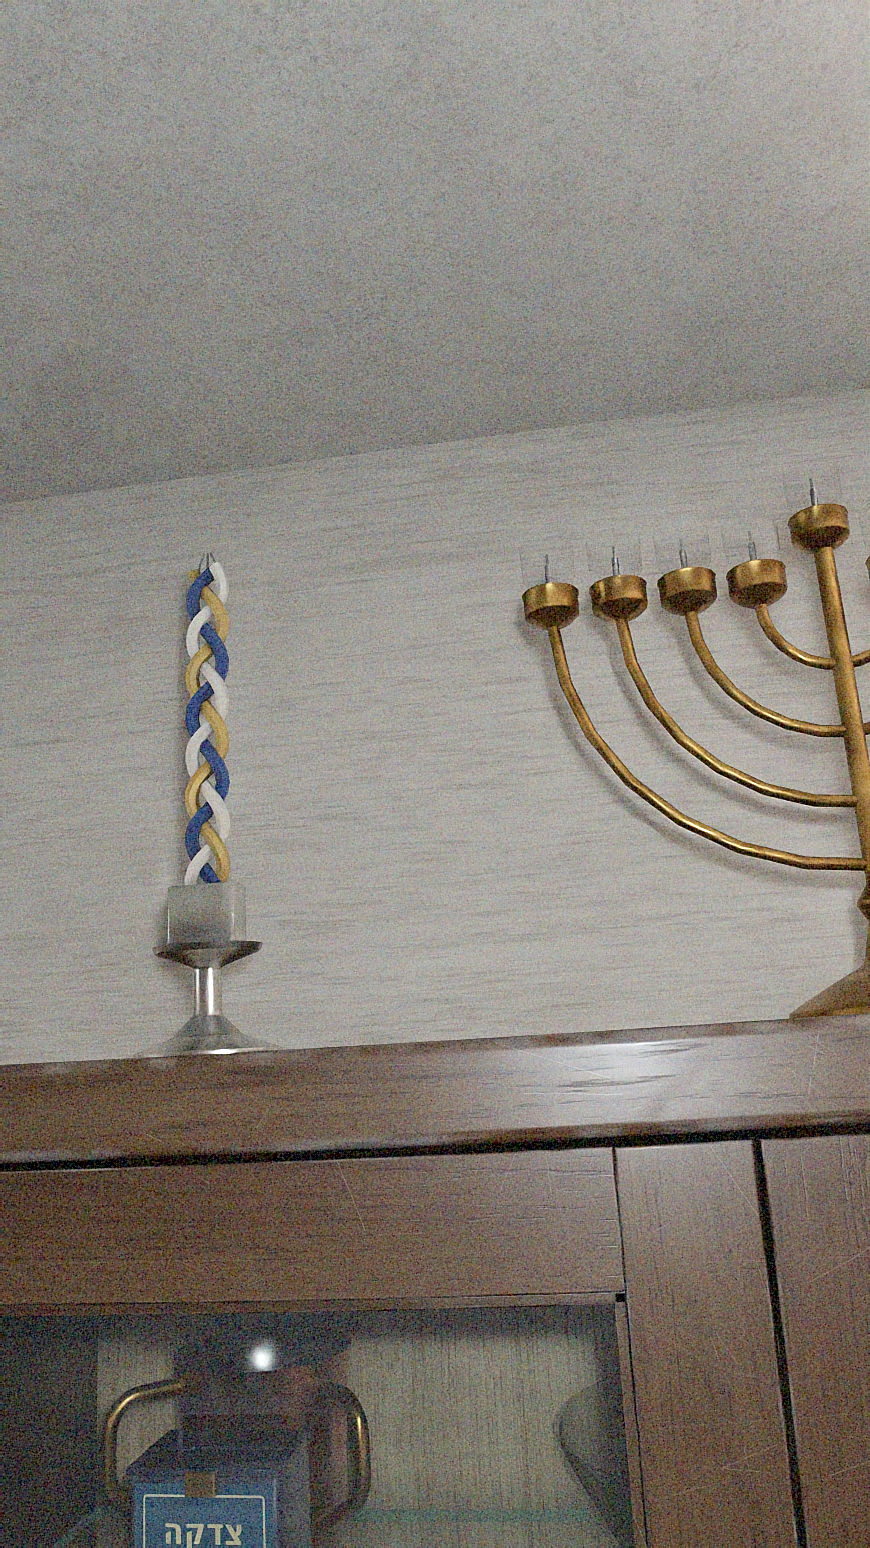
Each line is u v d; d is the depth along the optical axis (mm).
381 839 872
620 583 610
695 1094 396
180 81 586
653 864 834
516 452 942
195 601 653
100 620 963
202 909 595
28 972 890
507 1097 406
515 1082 407
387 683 905
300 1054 423
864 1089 387
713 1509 366
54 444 922
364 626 922
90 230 688
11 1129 432
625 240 725
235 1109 420
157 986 870
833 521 601
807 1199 386
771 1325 378
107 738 933
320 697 912
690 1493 368
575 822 851
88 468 962
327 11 550
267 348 815
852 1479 362
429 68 587
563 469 931
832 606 599
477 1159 408
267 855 884
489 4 552
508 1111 404
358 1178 413
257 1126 417
